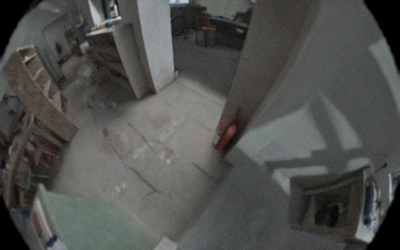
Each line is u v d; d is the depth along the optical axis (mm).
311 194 810
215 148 1197
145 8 662
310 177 818
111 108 1479
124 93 1641
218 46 2720
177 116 1453
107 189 930
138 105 1520
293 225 727
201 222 871
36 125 530
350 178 383
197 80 1842
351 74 182
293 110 382
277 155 983
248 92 749
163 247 571
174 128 1365
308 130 590
